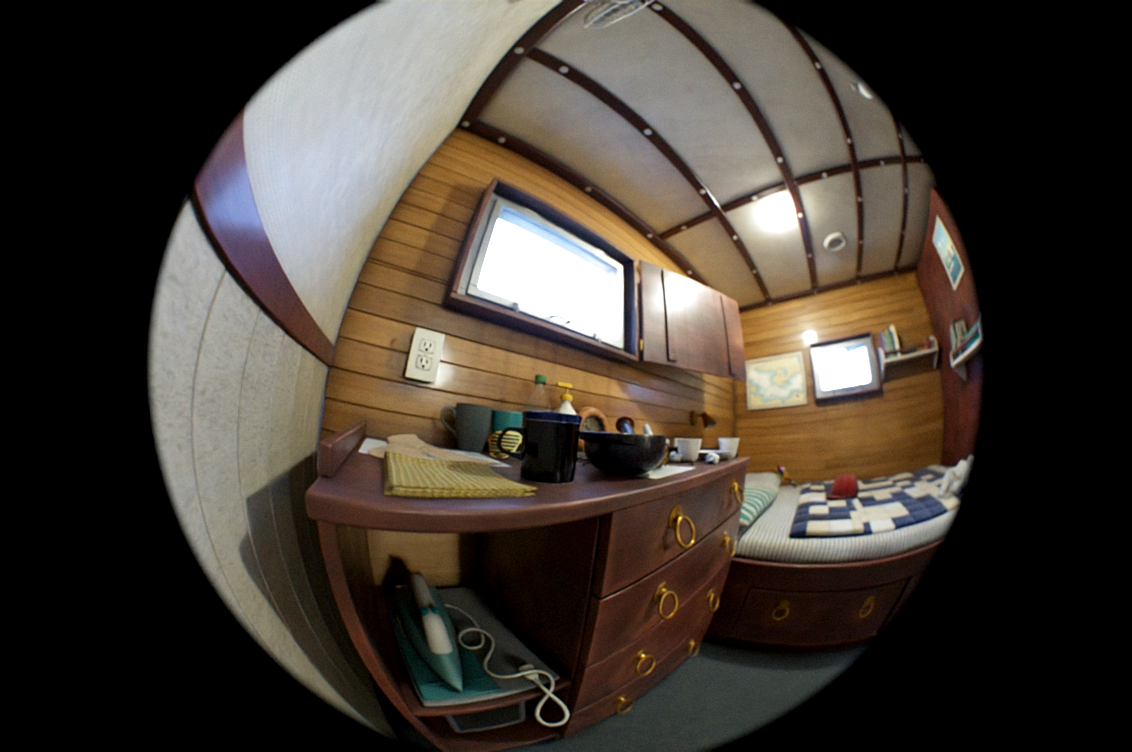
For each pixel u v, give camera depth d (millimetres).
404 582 394
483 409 533
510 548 411
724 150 658
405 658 156
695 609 401
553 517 207
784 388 1503
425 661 164
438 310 592
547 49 351
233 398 83
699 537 403
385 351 500
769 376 1621
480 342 654
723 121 525
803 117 309
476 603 400
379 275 501
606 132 712
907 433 552
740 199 877
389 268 519
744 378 1118
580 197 1008
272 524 117
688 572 373
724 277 1534
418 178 567
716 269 1470
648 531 304
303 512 232
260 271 93
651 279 1040
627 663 243
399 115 195
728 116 493
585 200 1025
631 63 386
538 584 326
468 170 678
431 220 594
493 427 566
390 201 456
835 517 472
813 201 684
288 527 159
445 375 585
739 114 462
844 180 450
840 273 1050
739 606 488
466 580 491
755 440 1611
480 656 226
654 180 919
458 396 597
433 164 600
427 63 125
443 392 576
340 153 132
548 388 762
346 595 99
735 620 463
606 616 236
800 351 1439
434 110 311
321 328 314
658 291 1036
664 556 324
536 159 850
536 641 284
